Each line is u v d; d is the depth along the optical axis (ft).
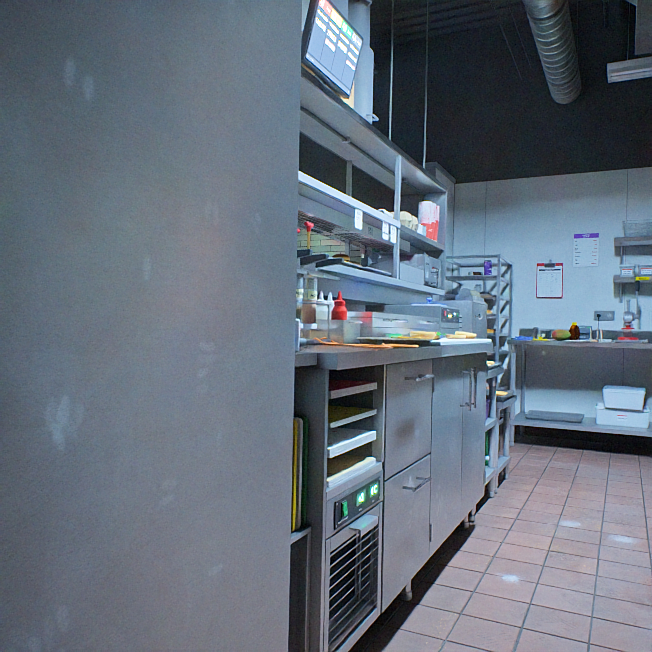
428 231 13.228
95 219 2.676
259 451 3.917
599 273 18.228
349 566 5.659
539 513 10.877
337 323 7.136
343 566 5.014
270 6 3.945
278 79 4.049
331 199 8.809
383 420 5.759
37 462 2.436
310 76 7.987
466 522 9.913
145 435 2.979
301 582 4.605
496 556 8.751
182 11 3.175
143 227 2.940
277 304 4.086
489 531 9.830
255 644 3.921
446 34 20.233
